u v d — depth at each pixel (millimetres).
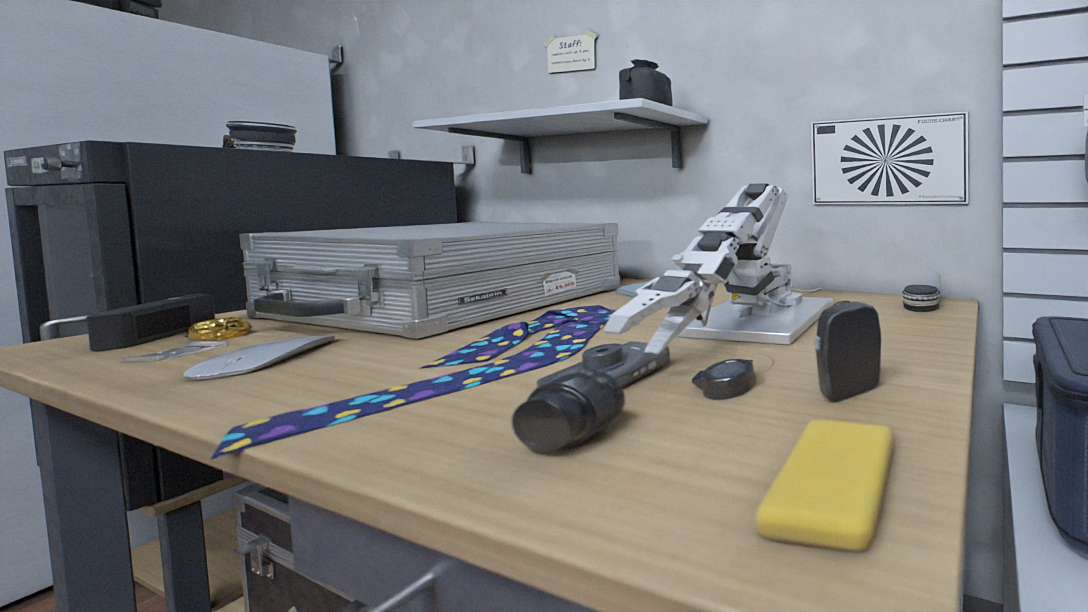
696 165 807
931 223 677
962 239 664
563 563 188
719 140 788
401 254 482
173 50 865
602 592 182
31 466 735
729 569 182
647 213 848
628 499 225
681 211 823
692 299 397
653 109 658
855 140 702
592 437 284
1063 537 374
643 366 375
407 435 289
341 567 266
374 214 813
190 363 422
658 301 348
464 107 995
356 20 1102
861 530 188
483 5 958
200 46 895
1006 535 552
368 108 1106
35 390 385
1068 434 364
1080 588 343
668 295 355
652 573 181
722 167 789
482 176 988
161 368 410
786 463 233
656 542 197
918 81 672
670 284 376
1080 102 582
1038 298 619
